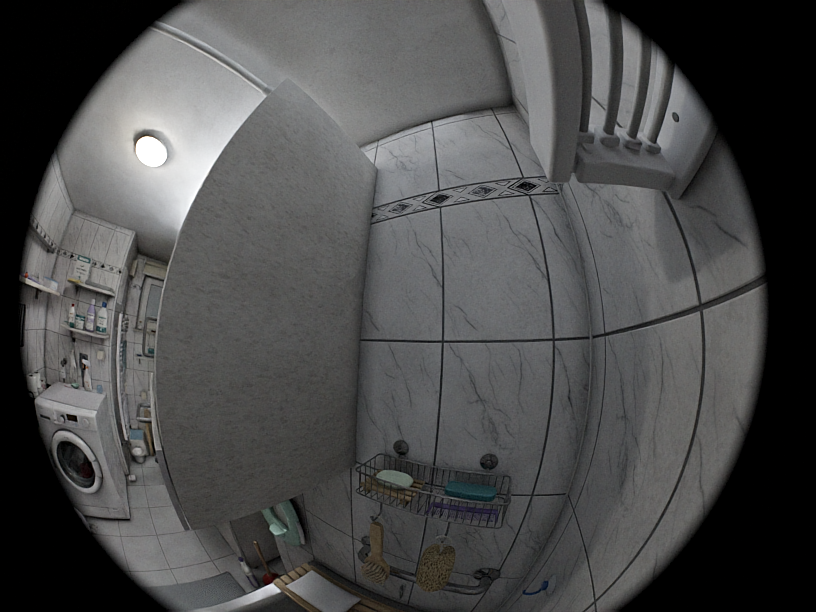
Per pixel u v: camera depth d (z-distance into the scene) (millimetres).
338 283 426
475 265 392
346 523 403
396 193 521
